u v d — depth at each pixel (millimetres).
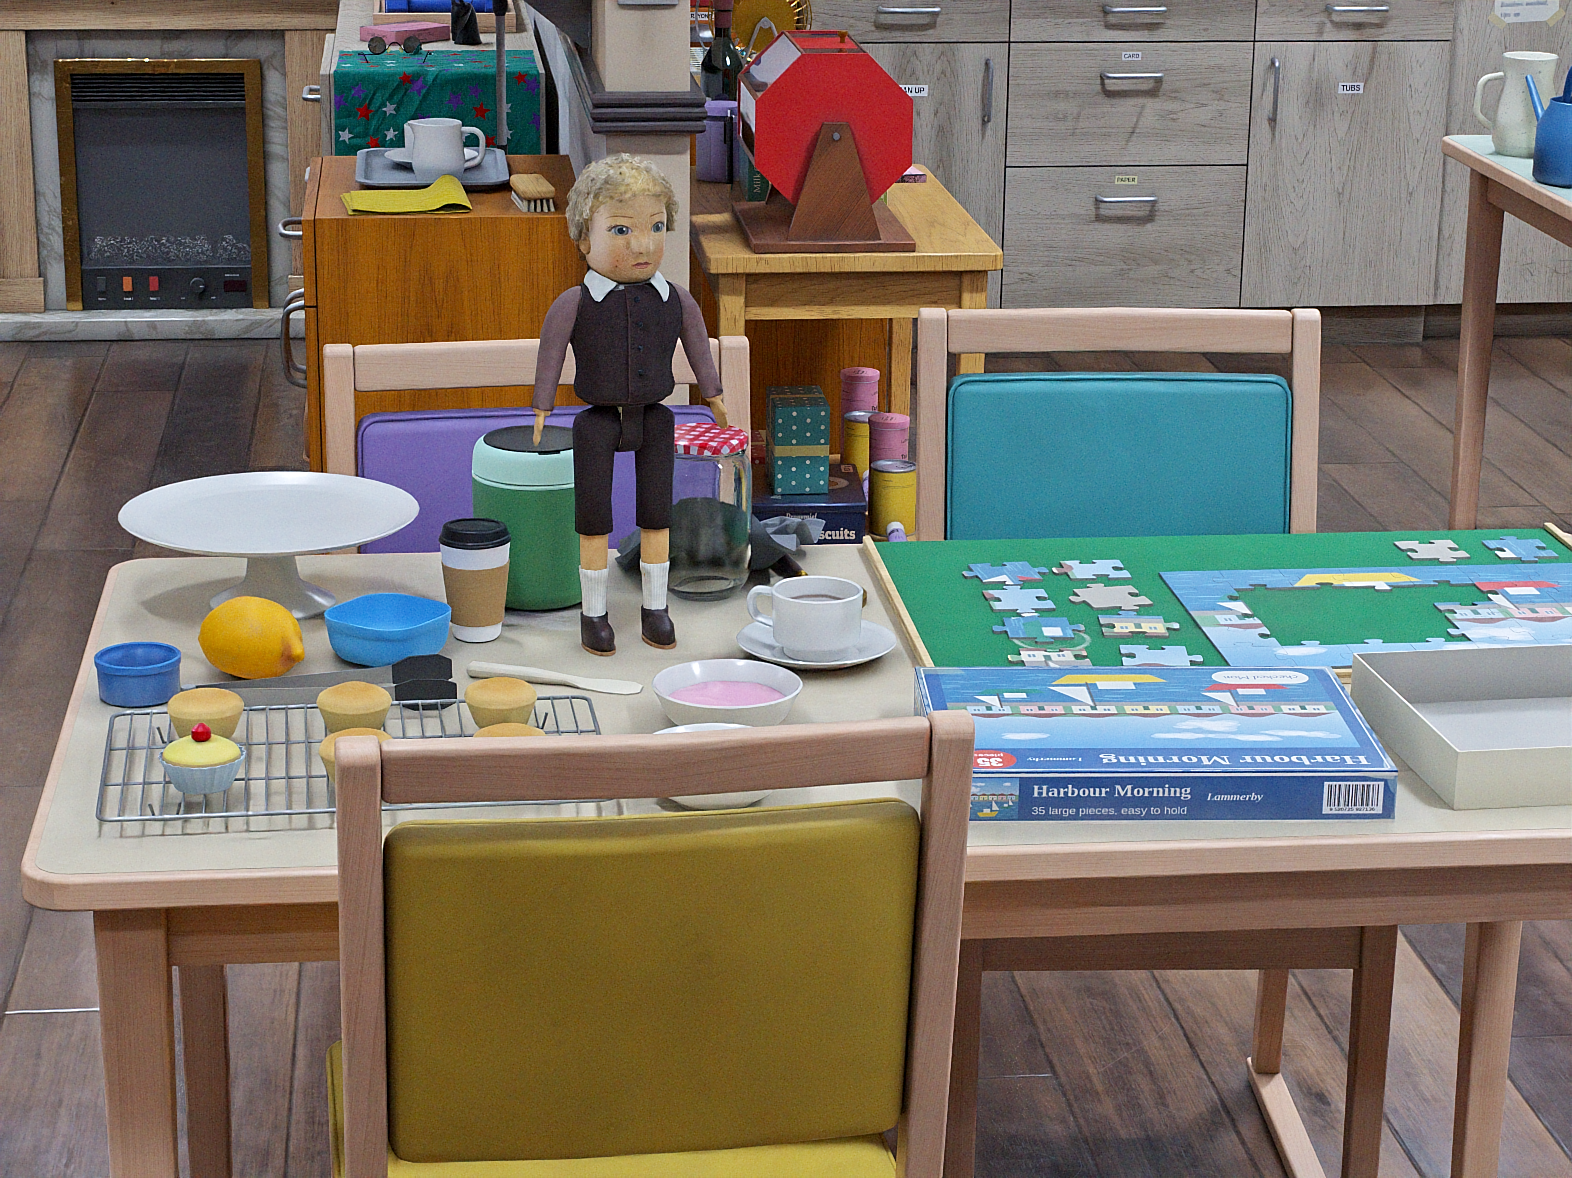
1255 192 7412
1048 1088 3781
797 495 5010
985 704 2689
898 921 2301
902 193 5239
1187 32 7287
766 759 2221
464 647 2959
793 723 2770
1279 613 3068
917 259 4763
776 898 2264
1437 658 2825
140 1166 2549
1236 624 3023
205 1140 3308
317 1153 3603
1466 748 2725
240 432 6677
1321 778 2548
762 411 5860
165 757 2540
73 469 6381
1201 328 3547
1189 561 3230
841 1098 2357
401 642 2865
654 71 4610
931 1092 2375
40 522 6017
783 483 5006
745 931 2269
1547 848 2547
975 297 4811
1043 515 3548
